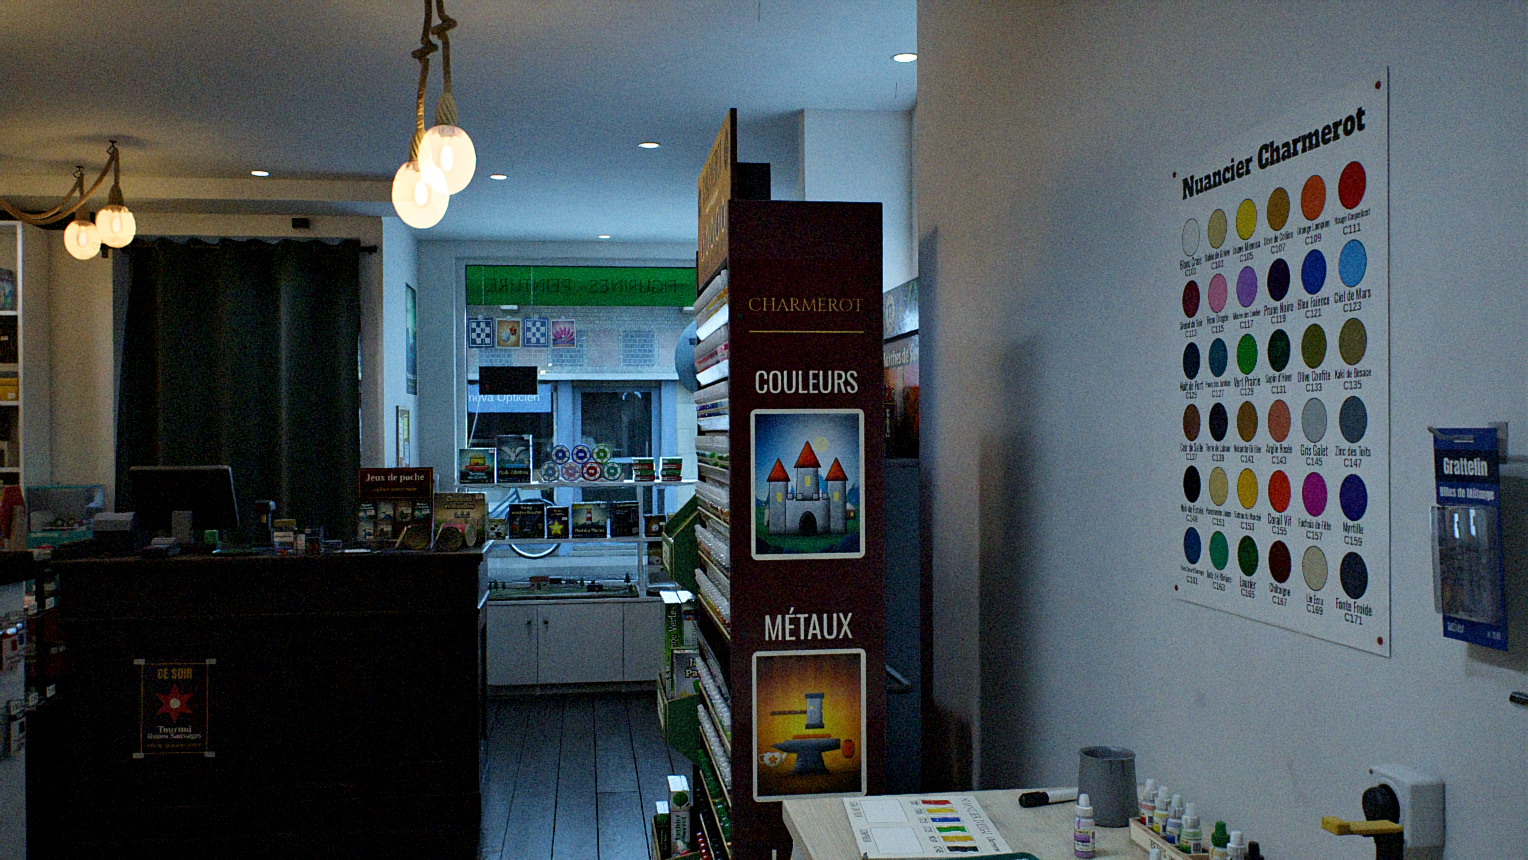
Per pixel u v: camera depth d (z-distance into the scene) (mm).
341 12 3363
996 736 2628
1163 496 1860
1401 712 1321
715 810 2356
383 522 5028
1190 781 1784
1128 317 1975
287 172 5402
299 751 4613
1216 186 1694
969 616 2806
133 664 4545
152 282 5861
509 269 7493
